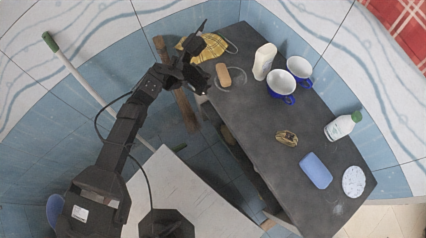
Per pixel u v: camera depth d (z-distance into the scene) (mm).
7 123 379
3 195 543
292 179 497
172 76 400
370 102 401
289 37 580
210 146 1313
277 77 579
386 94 337
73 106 616
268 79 563
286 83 575
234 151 995
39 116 505
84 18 382
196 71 437
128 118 277
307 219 449
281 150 532
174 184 575
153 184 574
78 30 398
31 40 293
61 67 448
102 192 190
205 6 626
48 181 855
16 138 458
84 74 544
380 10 159
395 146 360
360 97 430
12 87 327
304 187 487
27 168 622
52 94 493
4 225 471
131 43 582
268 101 594
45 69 401
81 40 433
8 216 557
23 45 280
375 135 427
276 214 853
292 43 585
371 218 1034
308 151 528
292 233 1060
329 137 528
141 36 584
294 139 493
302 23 487
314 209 459
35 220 829
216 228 520
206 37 697
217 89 612
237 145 1007
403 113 302
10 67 281
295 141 496
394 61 273
